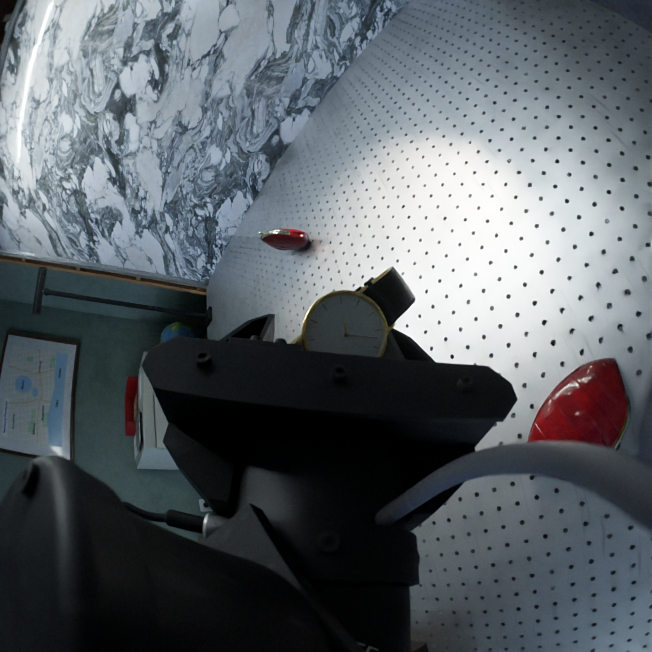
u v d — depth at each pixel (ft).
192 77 2.092
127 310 6.702
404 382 0.308
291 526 0.239
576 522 0.774
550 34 0.886
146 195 3.023
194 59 1.945
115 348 6.420
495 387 0.314
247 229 3.510
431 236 1.510
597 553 0.660
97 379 5.829
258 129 2.752
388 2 1.760
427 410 0.287
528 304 1.094
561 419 0.838
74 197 2.663
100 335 6.318
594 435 0.738
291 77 2.342
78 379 5.542
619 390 0.710
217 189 3.249
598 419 0.736
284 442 0.315
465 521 1.141
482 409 0.292
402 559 0.240
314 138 2.597
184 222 3.508
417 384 0.308
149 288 6.324
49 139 1.963
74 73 1.549
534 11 0.915
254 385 0.286
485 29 1.211
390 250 1.723
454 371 0.325
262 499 0.277
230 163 3.012
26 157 1.963
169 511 0.316
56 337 5.578
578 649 0.491
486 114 1.265
